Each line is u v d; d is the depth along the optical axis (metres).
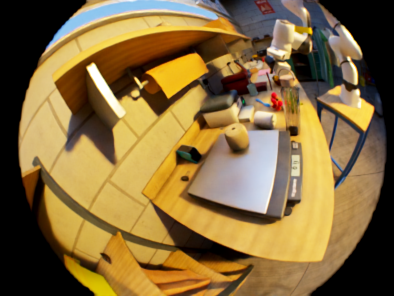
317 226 0.129
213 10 0.993
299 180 0.222
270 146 0.332
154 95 0.512
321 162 0.228
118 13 0.189
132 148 0.440
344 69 0.150
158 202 0.456
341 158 0.656
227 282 0.270
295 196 0.203
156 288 0.106
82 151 0.269
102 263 0.166
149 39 0.221
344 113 0.245
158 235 0.489
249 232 0.226
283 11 1.009
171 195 0.454
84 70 0.120
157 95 0.525
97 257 0.184
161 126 0.551
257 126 0.504
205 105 0.609
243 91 0.819
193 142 0.676
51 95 0.119
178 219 0.352
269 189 0.243
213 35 0.514
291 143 0.311
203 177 0.383
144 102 0.475
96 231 0.248
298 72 2.322
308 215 0.166
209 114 0.620
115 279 0.108
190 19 0.659
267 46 2.290
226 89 0.877
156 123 0.530
